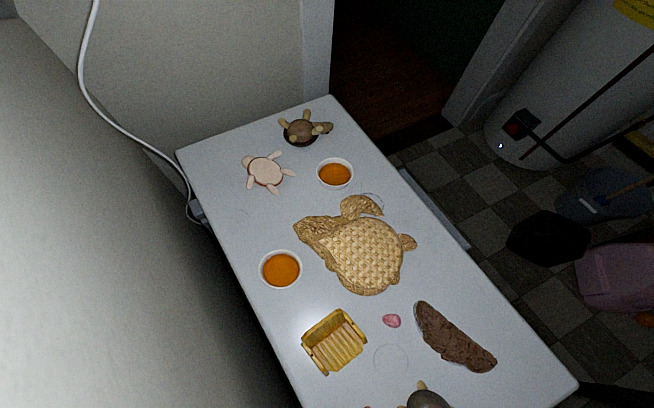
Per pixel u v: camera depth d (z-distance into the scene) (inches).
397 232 28.88
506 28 54.65
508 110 64.60
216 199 29.92
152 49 26.98
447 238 28.74
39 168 13.02
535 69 57.12
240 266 27.05
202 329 21.83
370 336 24.77
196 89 32.53
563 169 72.12
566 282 60.13
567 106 53.88
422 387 22.60
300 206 29.83
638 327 56.81
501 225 65.24
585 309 57.94
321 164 29.81
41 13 21.64
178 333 17.46
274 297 25.94
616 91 48.42
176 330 17.42
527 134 61.76
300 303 25.78
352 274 25.74
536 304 58.08
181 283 22.91
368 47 89.64
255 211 29.46
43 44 22.54
